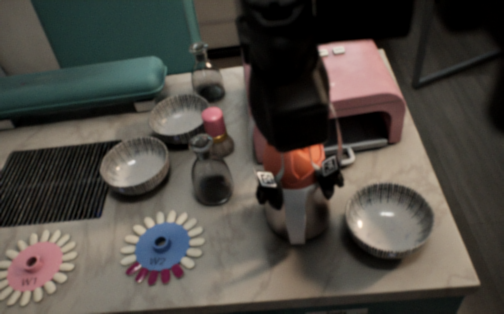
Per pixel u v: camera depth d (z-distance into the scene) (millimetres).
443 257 526
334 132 689
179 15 1089
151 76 759
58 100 772
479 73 1920
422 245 498
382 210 575
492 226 1391
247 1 244
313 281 527
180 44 1137
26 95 771
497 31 130
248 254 565
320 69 304
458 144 1651
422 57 1794
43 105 778
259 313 556
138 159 704
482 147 1624
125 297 545
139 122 786
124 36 1128
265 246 570
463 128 1704
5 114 790
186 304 528
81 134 784
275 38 243
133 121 790
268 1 239
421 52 1773
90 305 544
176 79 865
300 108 283
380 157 650
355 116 708
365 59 645
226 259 564
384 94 591
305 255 553
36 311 548
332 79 622
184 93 829
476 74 1918
